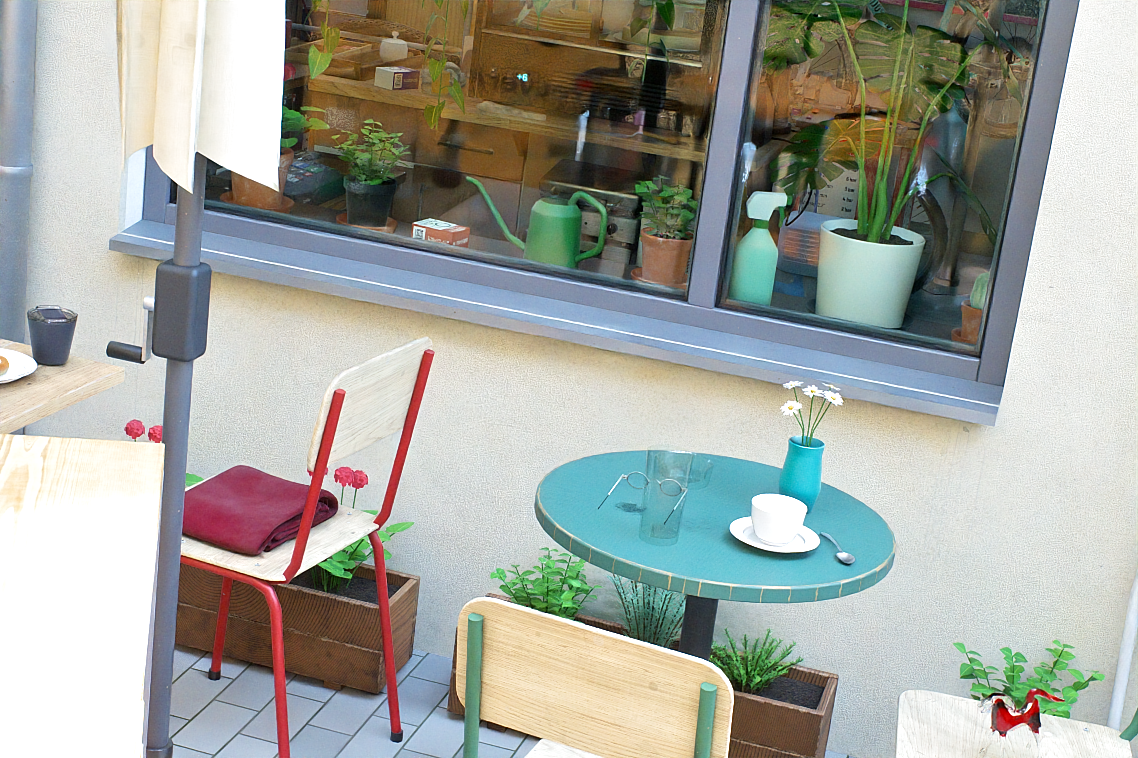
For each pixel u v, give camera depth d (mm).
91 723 1794
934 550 3885
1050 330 3709
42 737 1759
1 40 4070
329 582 4114
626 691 2465
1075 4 3644
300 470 4251
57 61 4168
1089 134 3597
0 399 3342
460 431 4117
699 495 3303
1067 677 3873
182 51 2578
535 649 2501
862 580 3046
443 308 4013
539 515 3164
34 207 4275
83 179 4222
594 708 2498
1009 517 3824
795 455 3244
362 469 4207
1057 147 3620
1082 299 3677
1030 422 3765
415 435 4149
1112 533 3774
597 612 4131
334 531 3666
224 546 3514
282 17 2696
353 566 4016
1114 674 3844
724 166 3914
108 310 4287
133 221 4290
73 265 4283
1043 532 3812
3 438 2456
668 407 3970
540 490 3235
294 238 4227
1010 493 3811
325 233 4215
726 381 3920
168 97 2602
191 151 2609
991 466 3808
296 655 4044
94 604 2033
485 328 4041
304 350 4174
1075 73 3577
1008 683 3752
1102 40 3549
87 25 4126
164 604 2903
